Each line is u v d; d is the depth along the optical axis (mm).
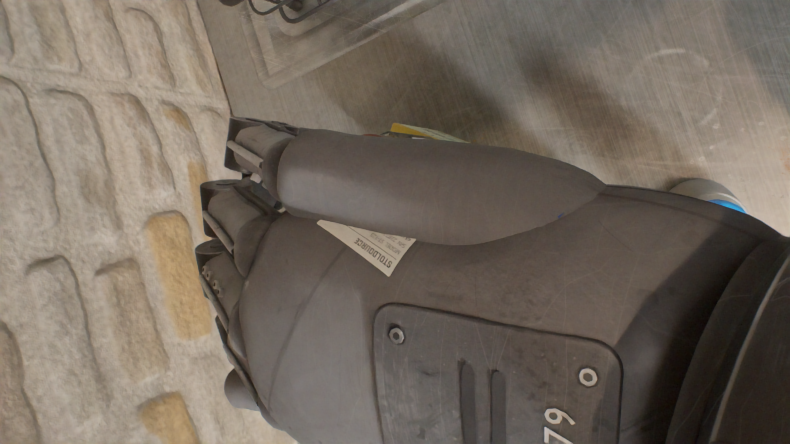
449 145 92
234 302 126
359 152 95
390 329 86
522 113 505
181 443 459
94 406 402
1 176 394
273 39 612
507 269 78
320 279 94
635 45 458
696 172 449
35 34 451
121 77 525
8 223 391
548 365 73
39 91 445
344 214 95
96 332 426
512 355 76
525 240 79
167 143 554
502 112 513
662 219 73
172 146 558
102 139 484
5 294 376
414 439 90
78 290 421
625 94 466
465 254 83
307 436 110
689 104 446
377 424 95
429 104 543
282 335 101
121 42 535
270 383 109
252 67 631
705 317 67
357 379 93
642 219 74
